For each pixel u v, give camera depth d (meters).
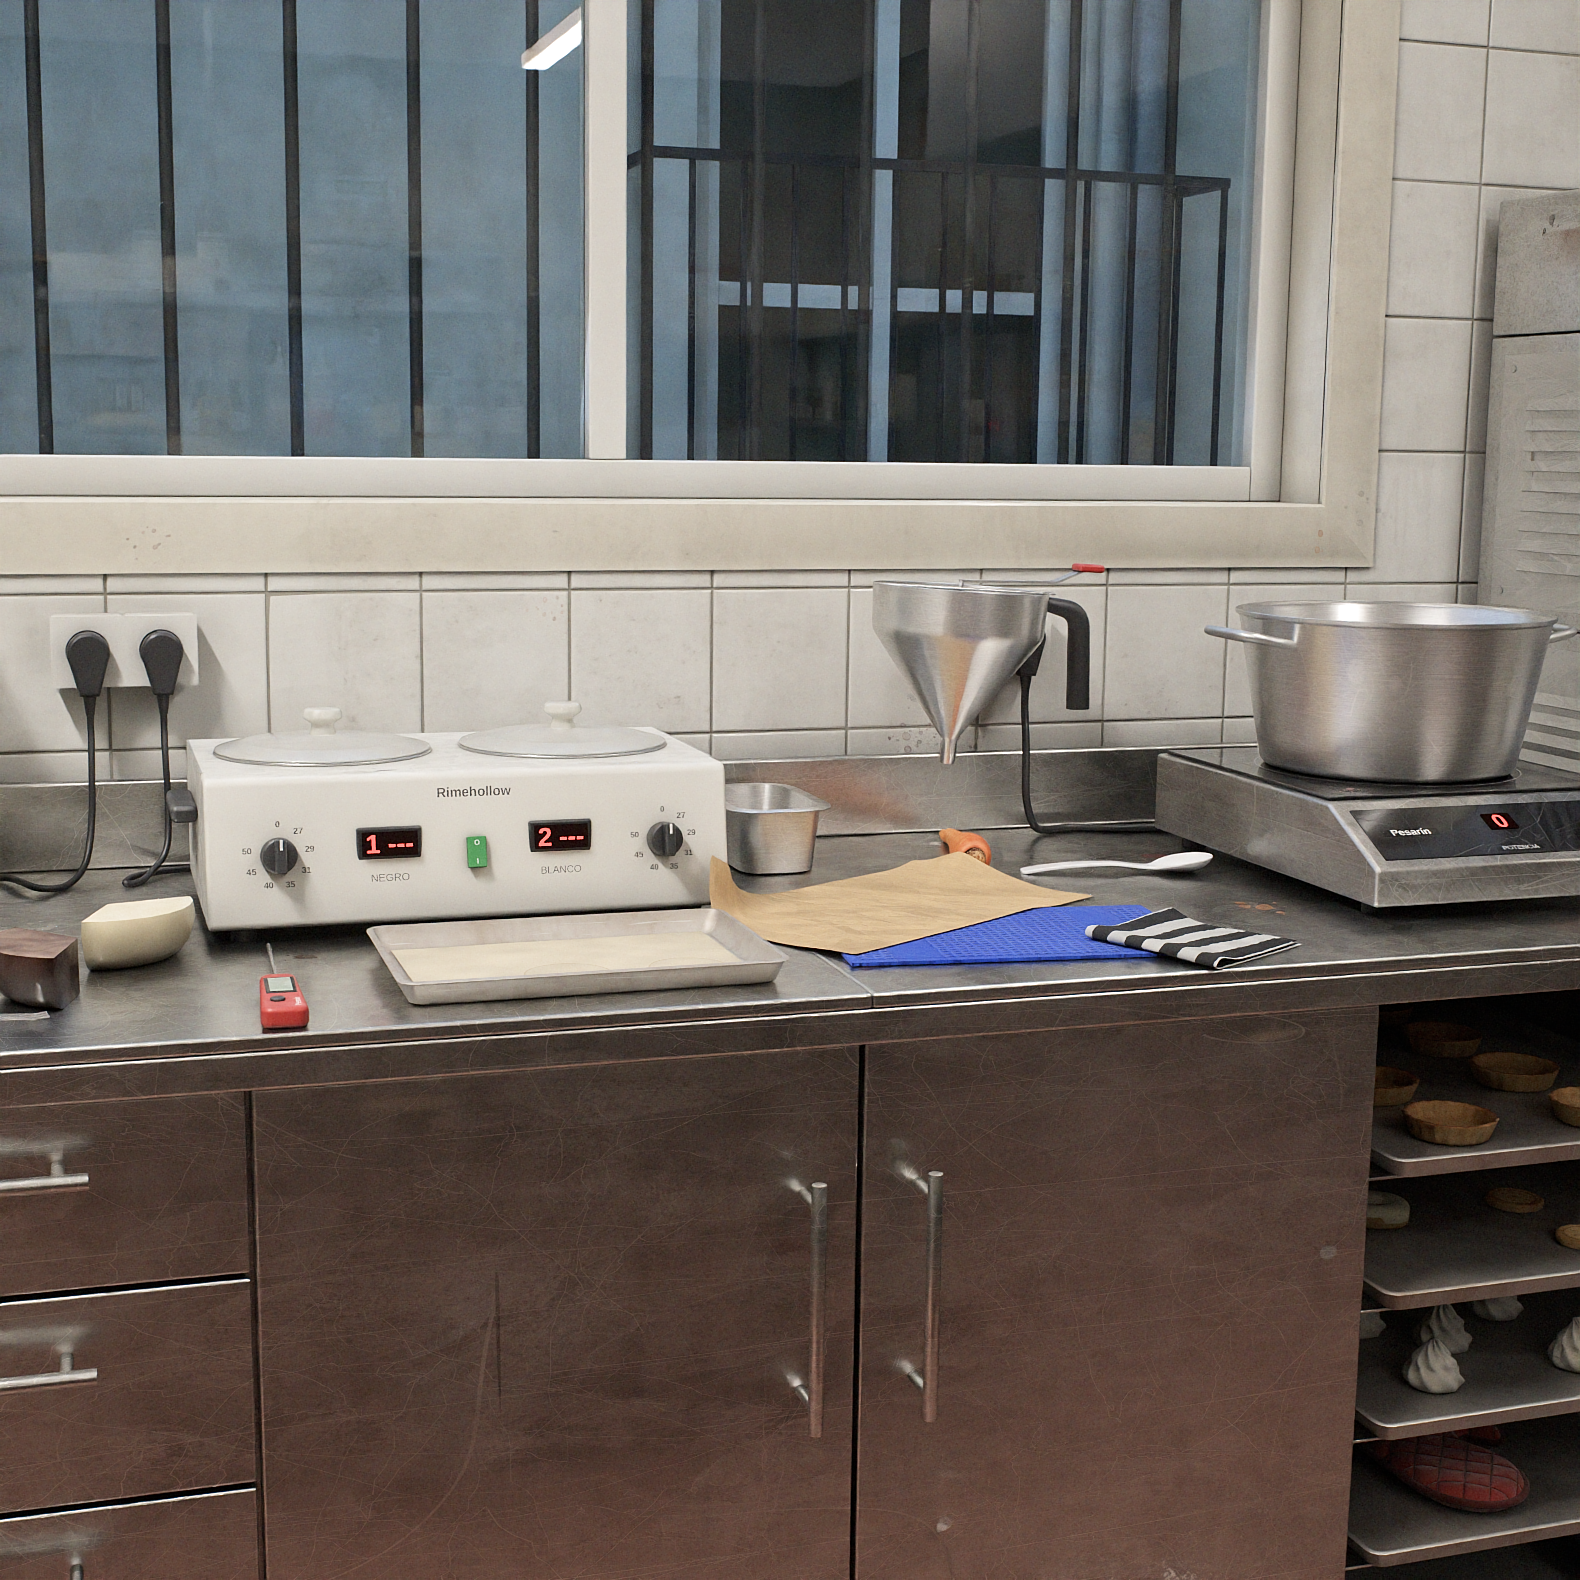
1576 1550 2.311
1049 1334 1.782
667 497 2.332
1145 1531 1.840
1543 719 2.423
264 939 1.816
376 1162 1.585
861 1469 1.747
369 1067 1.553
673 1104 1.650
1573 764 2.378
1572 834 2.017
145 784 2.100
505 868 1.855
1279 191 2.498
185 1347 1.562
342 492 2.226
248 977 1.687
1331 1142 1.838
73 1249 1.527
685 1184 1.663
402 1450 1.625
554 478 2.291
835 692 2.335
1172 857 2.178
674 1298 1.674
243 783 1.788
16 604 2.066
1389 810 2.000
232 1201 1.557
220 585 2.121
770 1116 1.676
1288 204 2.504
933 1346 1.700
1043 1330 1.779
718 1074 1.657
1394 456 2.501
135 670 2.062
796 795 2.201
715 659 2.287
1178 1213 1.802
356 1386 1.606
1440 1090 2.141
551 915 1.923
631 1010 1.608
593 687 2.251
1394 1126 2.025
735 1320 1.693
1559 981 1.861
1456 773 2.085
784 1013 1.645
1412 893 1.938
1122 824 2.377
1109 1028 1.755
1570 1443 2.187
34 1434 1.538
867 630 2.335
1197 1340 1.827
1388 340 2.476
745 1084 1.665
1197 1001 1.754
